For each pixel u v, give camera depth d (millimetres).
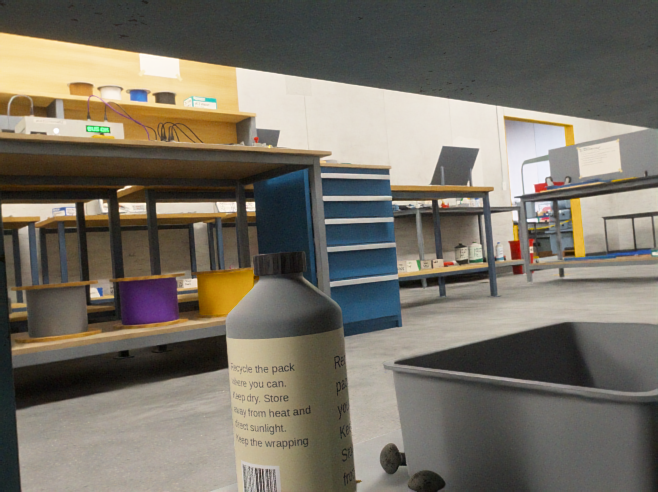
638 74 942
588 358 821
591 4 643
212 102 3185
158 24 604
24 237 4964
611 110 1197
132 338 2231
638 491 441
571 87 989
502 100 1040
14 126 2569
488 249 4930
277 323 433
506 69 857
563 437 483
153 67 3136
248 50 698
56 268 5098
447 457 582
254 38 663
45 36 611
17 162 2397
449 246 8135
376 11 616
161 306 2458
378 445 753
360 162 7260
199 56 705
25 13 556
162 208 5703
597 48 795
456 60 798
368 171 3349
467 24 672
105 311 3051
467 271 4774
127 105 2885
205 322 2426
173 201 3851
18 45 2750
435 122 8126
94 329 2375
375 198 3297
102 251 5339
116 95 2876
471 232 8433
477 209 7383
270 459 433
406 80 872
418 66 811
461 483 571
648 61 875
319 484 434
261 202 3396
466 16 648
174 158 2378
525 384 496
